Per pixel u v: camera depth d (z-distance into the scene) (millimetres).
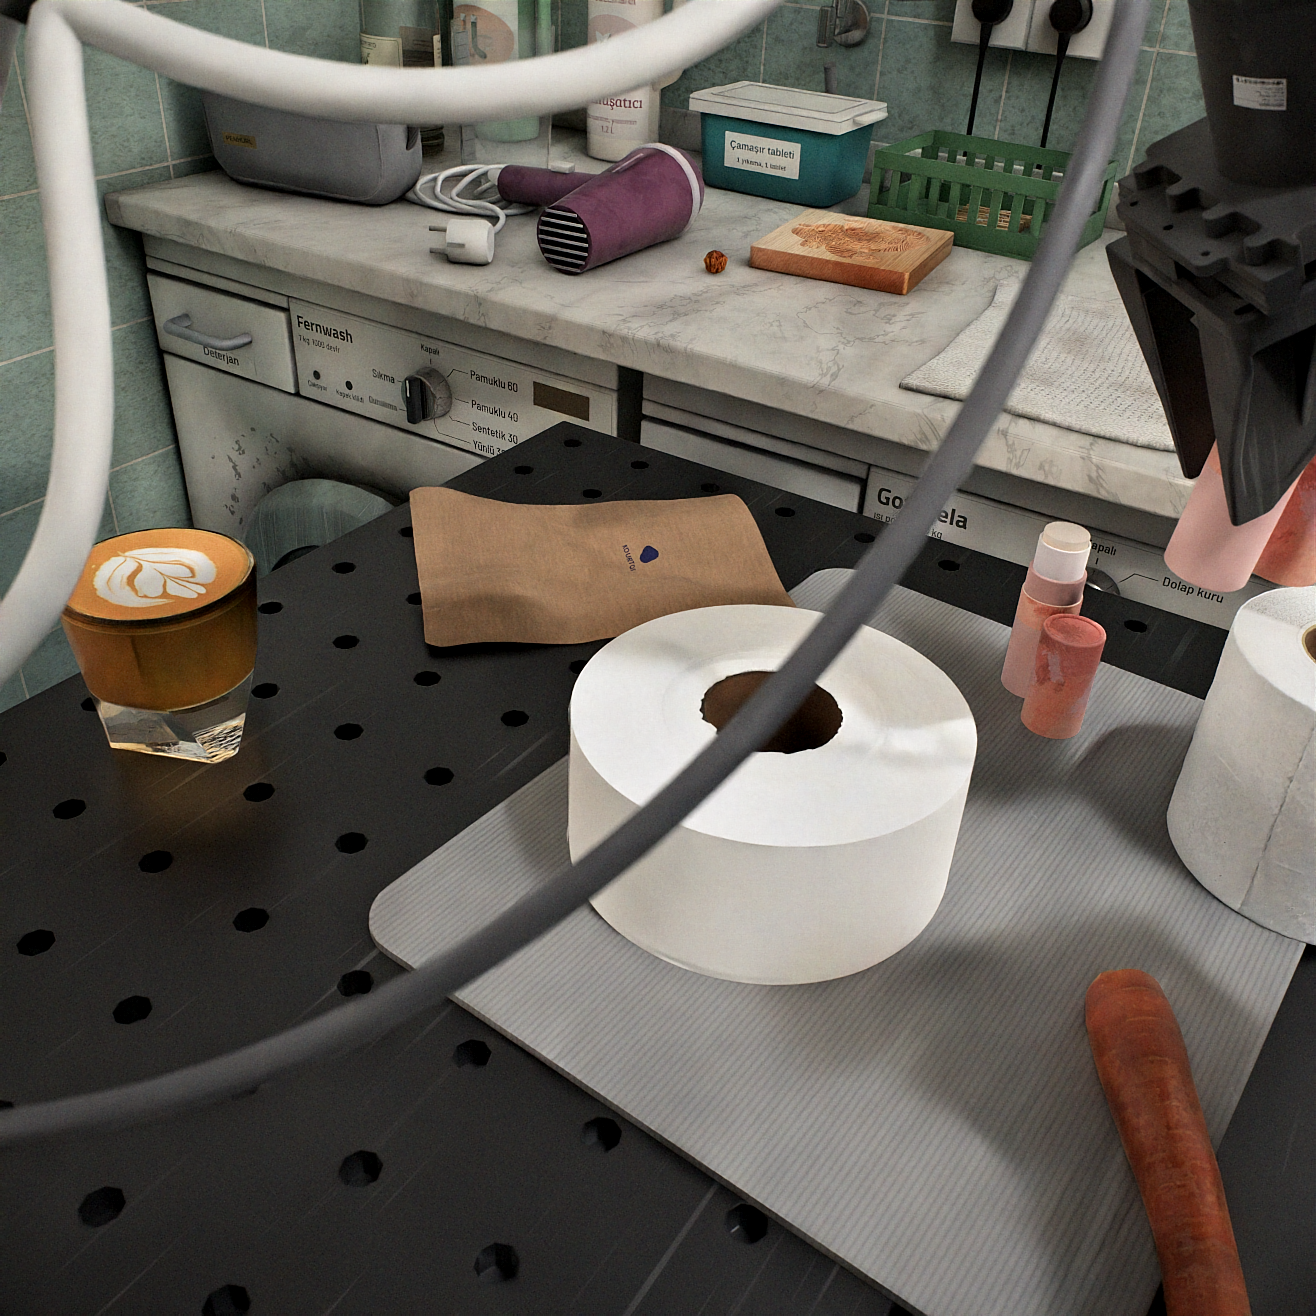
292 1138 385
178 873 477
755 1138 388
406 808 513
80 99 183
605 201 1097
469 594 634
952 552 716
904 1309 353
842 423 930
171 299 1323
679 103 1596
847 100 1356
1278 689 437
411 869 479
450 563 678
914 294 1111
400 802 516
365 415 1249
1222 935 469
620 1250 360
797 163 1324
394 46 1380
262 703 568
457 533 692
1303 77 299
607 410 1081
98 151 1253
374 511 1259
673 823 126
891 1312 351
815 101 1343
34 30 180
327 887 474
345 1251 356
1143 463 832
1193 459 405
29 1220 359
